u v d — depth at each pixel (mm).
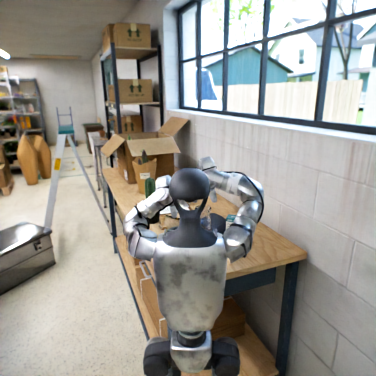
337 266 1135
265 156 1473
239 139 1680
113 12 3653
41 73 8464
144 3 3057
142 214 1024
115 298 2306
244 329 1705
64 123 9054
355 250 1050
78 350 1843
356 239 1040
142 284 1949
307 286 1308
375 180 946
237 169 1743
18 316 2131
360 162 988
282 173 1368
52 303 2259
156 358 960
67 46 6288
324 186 1145
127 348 1853
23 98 8474
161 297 844
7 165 5056
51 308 2207
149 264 1195
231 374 967
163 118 2938
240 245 820
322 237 1188
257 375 1468
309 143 1189
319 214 1188
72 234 3361
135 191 2077
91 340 1917
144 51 2843
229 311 1689
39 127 8834
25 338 1939
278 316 1544
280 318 1415
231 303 1752
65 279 2549
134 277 2261
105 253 2955
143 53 2988
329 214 1140
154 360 954
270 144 1423
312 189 1206
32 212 3996
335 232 1124
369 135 1062
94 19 3998
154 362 949
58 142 2814
